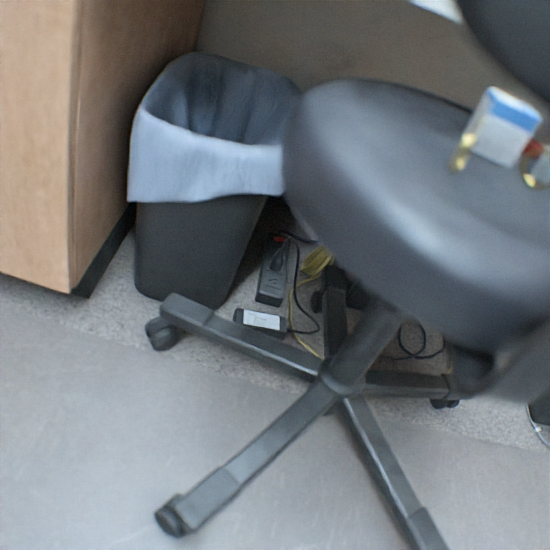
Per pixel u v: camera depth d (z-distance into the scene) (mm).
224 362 842
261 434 625
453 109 528
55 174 566
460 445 847
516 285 308
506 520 750
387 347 986
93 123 586
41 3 420
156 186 667
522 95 978
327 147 367
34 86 485
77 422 675
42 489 587
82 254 722
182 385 779
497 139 422
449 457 820
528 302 309
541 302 309
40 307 804
